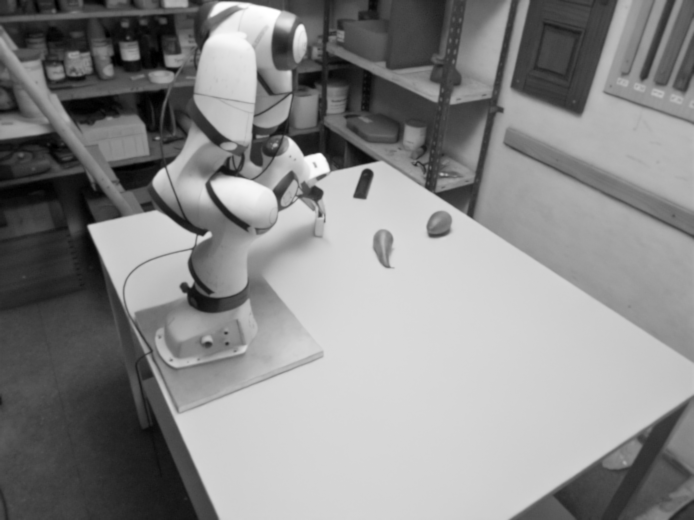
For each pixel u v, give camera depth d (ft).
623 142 6.396
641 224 6.472
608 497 6.487
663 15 5.571
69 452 6.627
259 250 5.096
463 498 3.104
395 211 5.848
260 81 3.667
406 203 6.010
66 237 8.605
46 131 5.928
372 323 4.318
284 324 4.169
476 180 8.453
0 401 7.124
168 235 5.232
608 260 6.984
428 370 3.923
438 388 3.785
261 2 10.076
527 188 7.814
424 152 9.085
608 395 3.810
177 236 5.225
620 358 4.126
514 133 7.679
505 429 3.521
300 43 3.323
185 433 3.374
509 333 4.300
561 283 4.898
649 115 6.055
